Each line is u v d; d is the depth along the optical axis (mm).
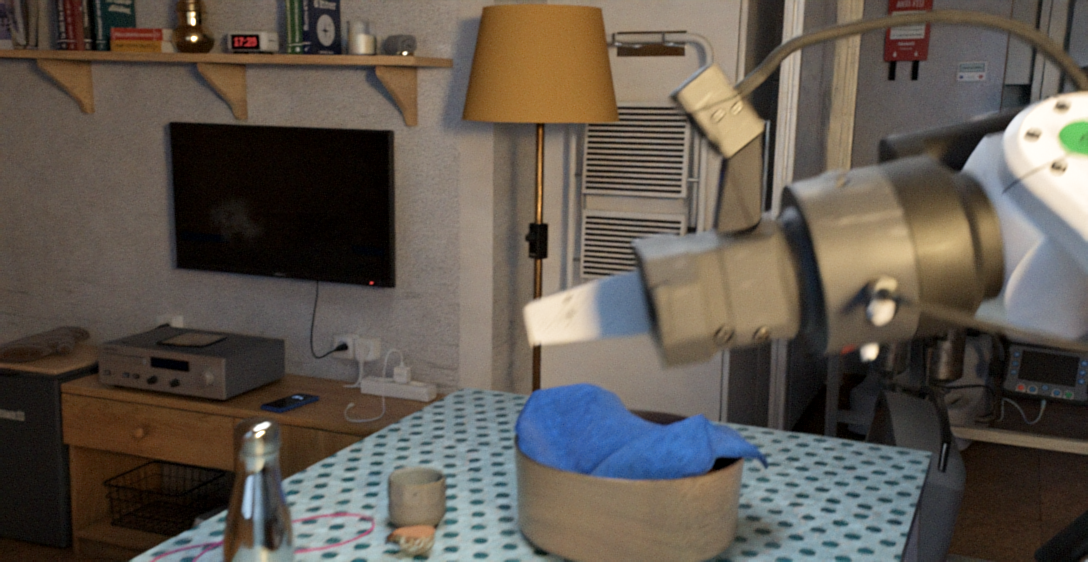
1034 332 479
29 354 3306
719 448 1388
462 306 3088
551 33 2486
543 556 1400
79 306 3659
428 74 3017
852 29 552
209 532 1471
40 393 3262
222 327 3441
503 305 3120
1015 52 6282
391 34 3044
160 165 3436
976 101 4831
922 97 4912
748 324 520
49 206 3640
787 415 4104
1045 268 525
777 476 1705
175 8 3318
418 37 3012
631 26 3127
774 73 3387
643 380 3279
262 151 3110
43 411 3268
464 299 3082
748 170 541
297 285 3303
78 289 3649
